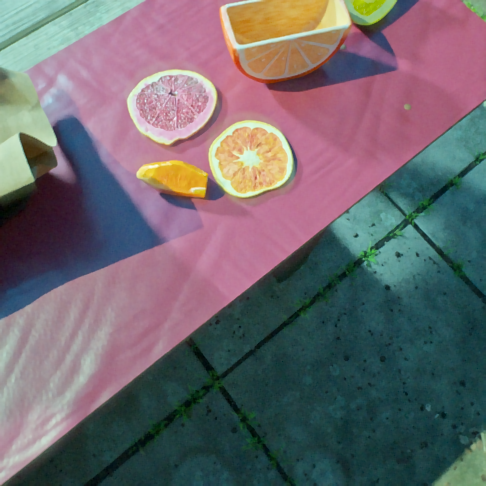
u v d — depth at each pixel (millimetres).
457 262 1172
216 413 1050
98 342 352
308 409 1055
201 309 361
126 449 1025
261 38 433
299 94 426
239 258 375
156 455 1020
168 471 1010
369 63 439
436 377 1081
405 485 1007
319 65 422
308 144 410
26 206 385
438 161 1266
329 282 1154
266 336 1112
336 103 424
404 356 1096
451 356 1098
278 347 1099
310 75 433
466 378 1082
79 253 374
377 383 1075
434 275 1162
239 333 1108
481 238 1193
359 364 1089
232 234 381
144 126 407
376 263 1170
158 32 447
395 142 411
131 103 414
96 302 362
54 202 388
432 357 1096
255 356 1092
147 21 452
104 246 376
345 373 1082
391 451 1029
